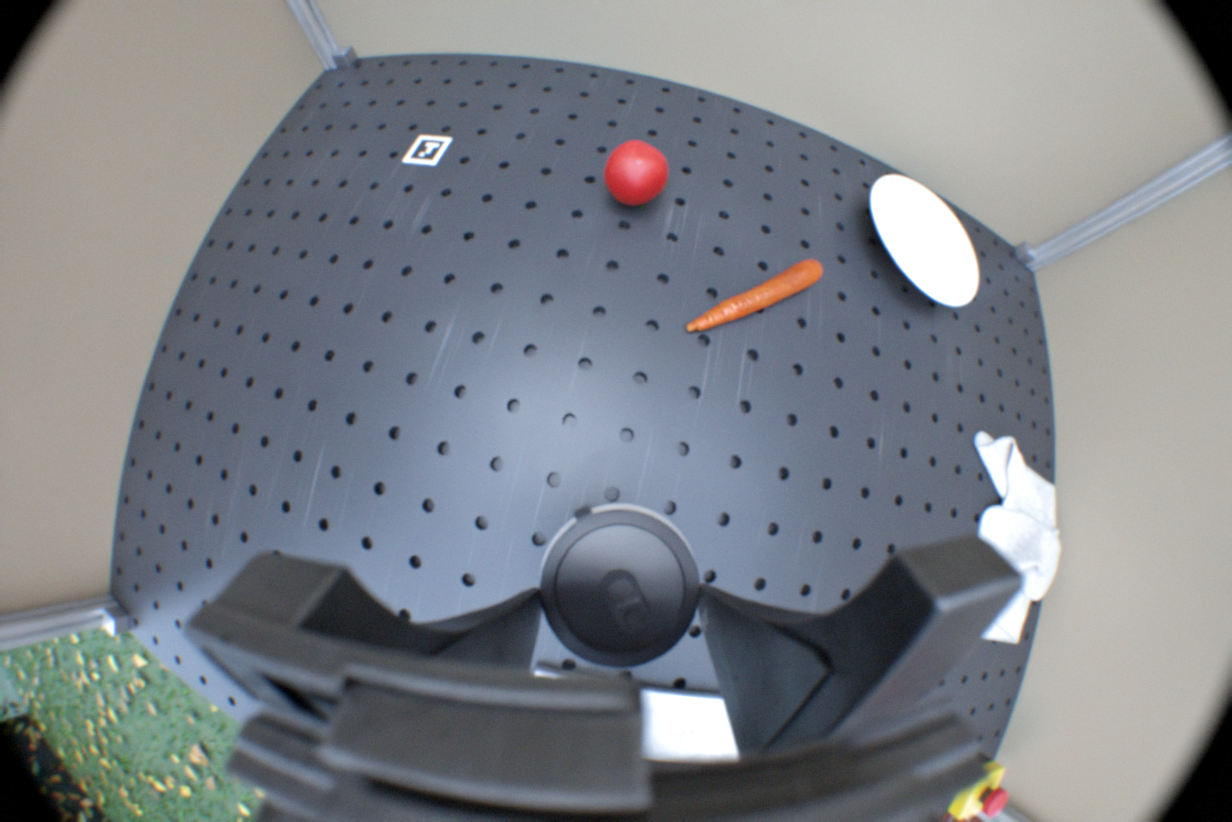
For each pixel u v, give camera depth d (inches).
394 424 11.58
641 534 5.09
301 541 10.54
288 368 11.61
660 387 12.42
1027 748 8.53
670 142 14.59
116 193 6.90
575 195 13.65
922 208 13.81
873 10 8.62
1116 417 9.79
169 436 10.57
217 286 11.97
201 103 8.94
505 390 12.05
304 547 10.51
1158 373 7.45
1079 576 10.06
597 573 4.90
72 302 6.35
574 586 4.84
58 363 6.16
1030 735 8.79
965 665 11.07
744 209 14.12
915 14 7.90
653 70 15.13
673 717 10.01
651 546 5.02
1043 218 12.93
